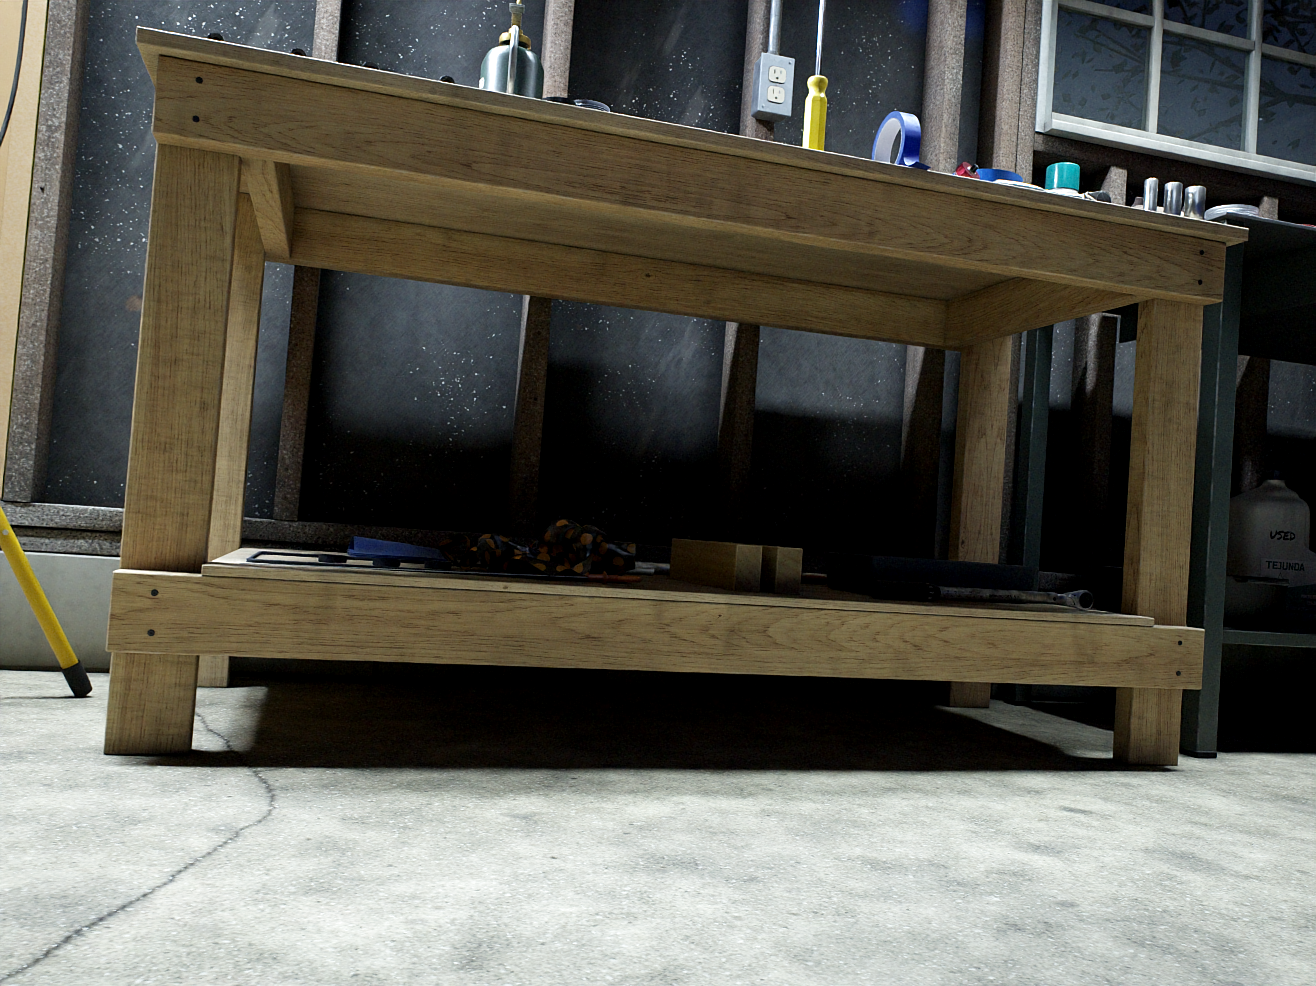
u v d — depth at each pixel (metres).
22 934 0.726
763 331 2.223
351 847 0.963
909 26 2.327
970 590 1.613
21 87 1.769
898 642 1.480
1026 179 2.299
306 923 0.780
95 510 1.793
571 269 1.943
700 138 1.387
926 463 2.226
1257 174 2.463
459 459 2.047
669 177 1.396
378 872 0.902
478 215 1.790
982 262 1.524
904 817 1.214
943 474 2.337
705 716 1.796
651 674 2.057
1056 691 2.307
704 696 2.018
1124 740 1.641
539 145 1.349
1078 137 2.324
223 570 1.241
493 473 2.066
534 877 0.918
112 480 1.882
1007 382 2.148
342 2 1.975
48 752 1.231
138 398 1.253
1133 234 1.596
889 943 0.823
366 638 1.284
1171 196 1.643
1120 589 1.984
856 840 1.105
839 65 2.281
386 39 2.020
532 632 1.339
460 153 1.322
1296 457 2.607
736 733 1.660
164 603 1.223
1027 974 0.782
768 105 2.085
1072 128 2.299
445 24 2.051
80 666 1.566
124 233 1.889
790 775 1.390
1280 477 2.235
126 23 1.897
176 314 1.265
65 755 1.222
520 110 1.323
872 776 1.420
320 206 1.804
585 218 1.763
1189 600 1.773
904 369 2.314
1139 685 1.590
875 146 1.583
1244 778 1.591
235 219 1.300
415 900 0.843
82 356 1.870
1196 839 1.210
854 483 2.277
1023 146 2.298
